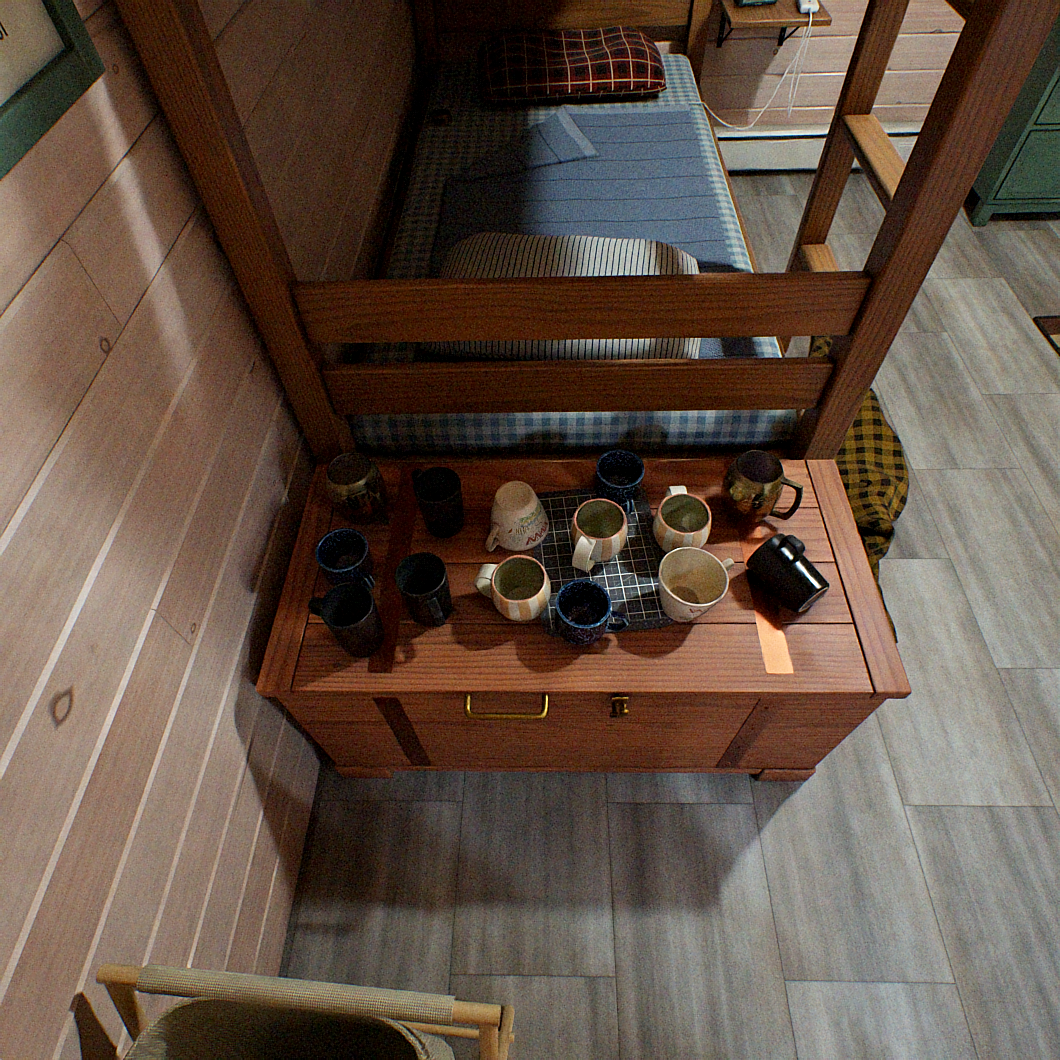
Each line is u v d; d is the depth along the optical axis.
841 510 1.194
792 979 1.203
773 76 2.604
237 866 1.071
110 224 0.772
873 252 1.033
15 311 0.636
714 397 1.238
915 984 1.193
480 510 1.224
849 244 2.555
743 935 1.245
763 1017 1.172
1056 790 1.377
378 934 1.264
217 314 1.019
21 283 0.642
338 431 1.307
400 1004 0.666
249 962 1.111
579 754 1.297
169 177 0.891
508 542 1.150
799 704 1.069
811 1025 1.163
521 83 2.135
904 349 2.192
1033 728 1.453
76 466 0.715
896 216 0.963
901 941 1.231
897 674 1.010
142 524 0.828
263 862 1.166
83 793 0.723
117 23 0.786
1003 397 2.048
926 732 1.455
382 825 1.378
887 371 2.132
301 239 1.358
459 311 1.093
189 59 0.790
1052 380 2.085
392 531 1.198
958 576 1.682
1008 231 2.573
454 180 1.896
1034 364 2.130
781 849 1.328
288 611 1.108
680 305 1.077
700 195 1.827
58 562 0.688
